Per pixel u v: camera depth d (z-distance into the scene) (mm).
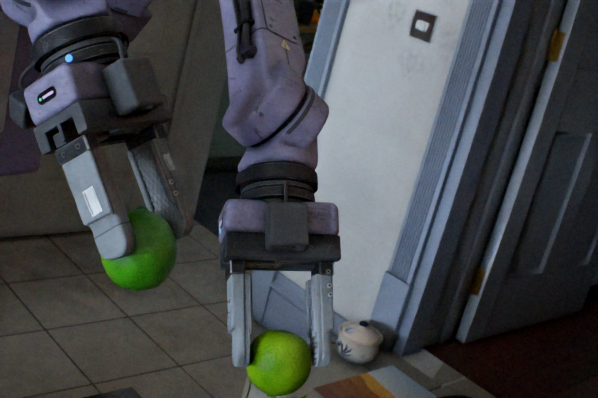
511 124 2593
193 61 3583
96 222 550
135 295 3109
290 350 657
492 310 2919
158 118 597
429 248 2582
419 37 2556
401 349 2685
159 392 2555
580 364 2967
